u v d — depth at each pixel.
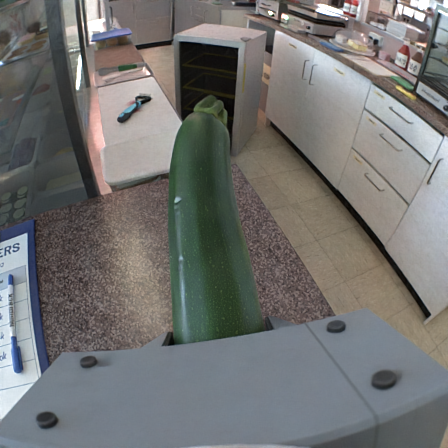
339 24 1.677
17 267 0.383
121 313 0.359
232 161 2.165
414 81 1.326
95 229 0.444
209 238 0.156
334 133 1.721
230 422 0.056
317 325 0.094
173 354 0.091
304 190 1.999
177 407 0.063
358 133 1.527
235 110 1.907
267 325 0.156
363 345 0.075
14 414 0.057
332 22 1.646
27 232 0.428
